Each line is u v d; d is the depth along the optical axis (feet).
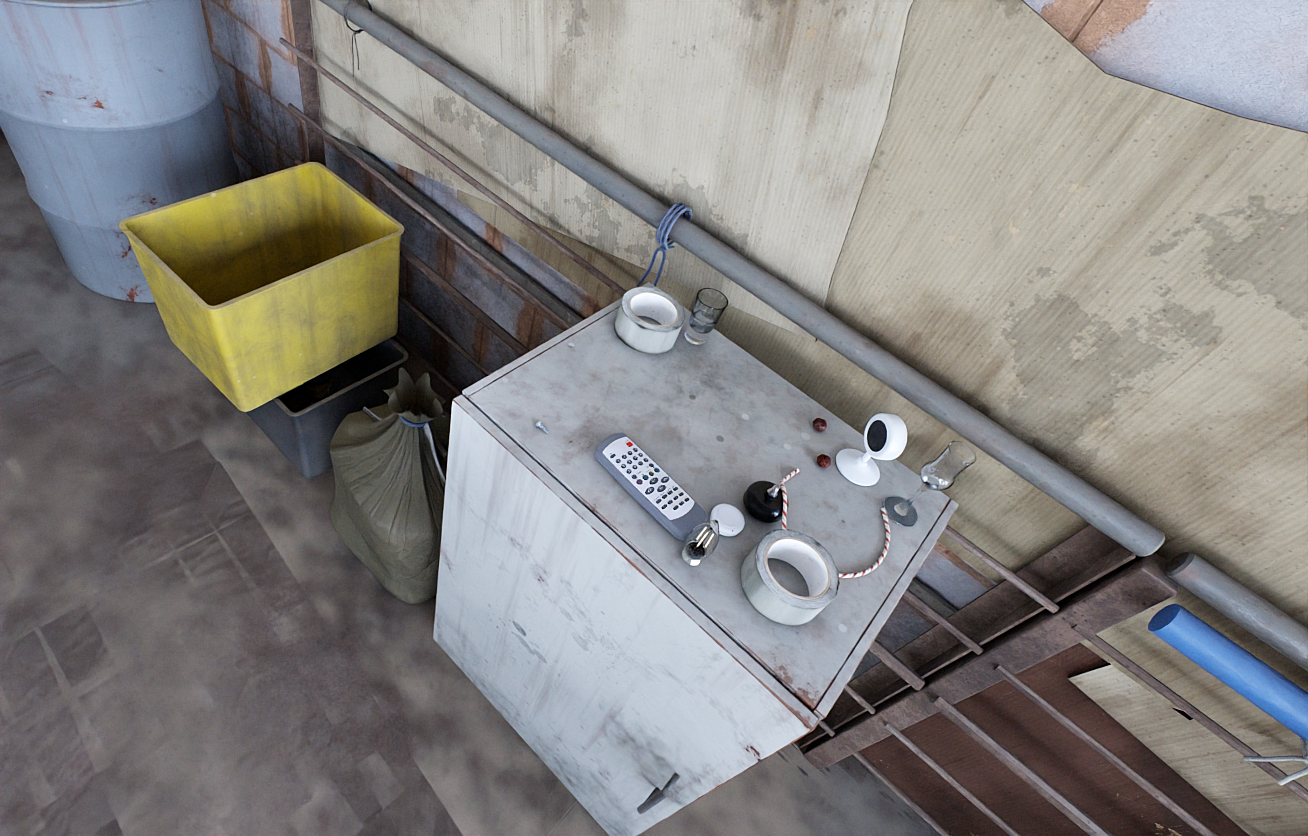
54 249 7.214
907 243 3.076
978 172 2.750
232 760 4.524
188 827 4.247
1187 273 2.453
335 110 5.739
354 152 6.105
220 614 5.118
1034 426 3.084
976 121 2.671
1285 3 2.113
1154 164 2.372
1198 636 2.693
